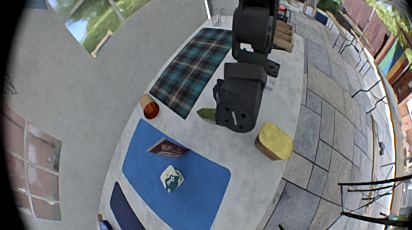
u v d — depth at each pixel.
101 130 0.443
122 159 0.393
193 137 0.367
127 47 0.459
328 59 1.192
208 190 0.291
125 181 0.347
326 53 1.245
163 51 0.718
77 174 0.255
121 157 0.398
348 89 0.898
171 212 0.277
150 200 0.301
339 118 0.834
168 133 0.392
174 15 0.621
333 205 0.506
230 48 0.501
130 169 0.362
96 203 0.385
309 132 0.915
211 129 0.365
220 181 0.296
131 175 0.351
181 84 0.469
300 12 1.979
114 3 0.237
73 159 0.237
